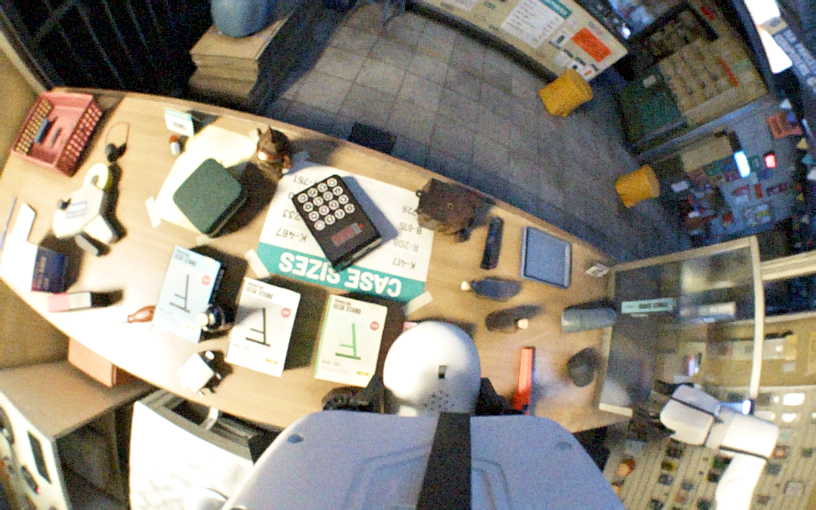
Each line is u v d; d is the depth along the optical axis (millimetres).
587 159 2300
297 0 1030
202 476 346
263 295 370
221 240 392
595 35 1628
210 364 343
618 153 2631
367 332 416
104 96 299
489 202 589
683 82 1932
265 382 381
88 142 281
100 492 324
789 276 320
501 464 59
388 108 1604
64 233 233
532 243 610
